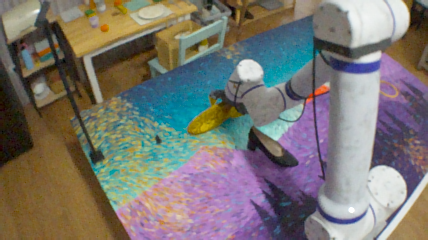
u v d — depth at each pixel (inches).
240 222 44.10
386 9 21.46
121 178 48.43
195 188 47.68
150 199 46.21
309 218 34.72
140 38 122.95
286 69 66.89
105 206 80.29
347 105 24.77
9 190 80.88
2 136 78.66
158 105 59.05
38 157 89.70
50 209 78.33
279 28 78.01
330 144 28.53
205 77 64.49
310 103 60.21
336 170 28.79
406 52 133.80
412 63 127.96
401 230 75.08
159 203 45.82
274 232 43.05
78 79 114.01
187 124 56.08
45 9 29.73
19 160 88.47
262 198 46.70
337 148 27.58
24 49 82.45
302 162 51.08
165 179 48.59
